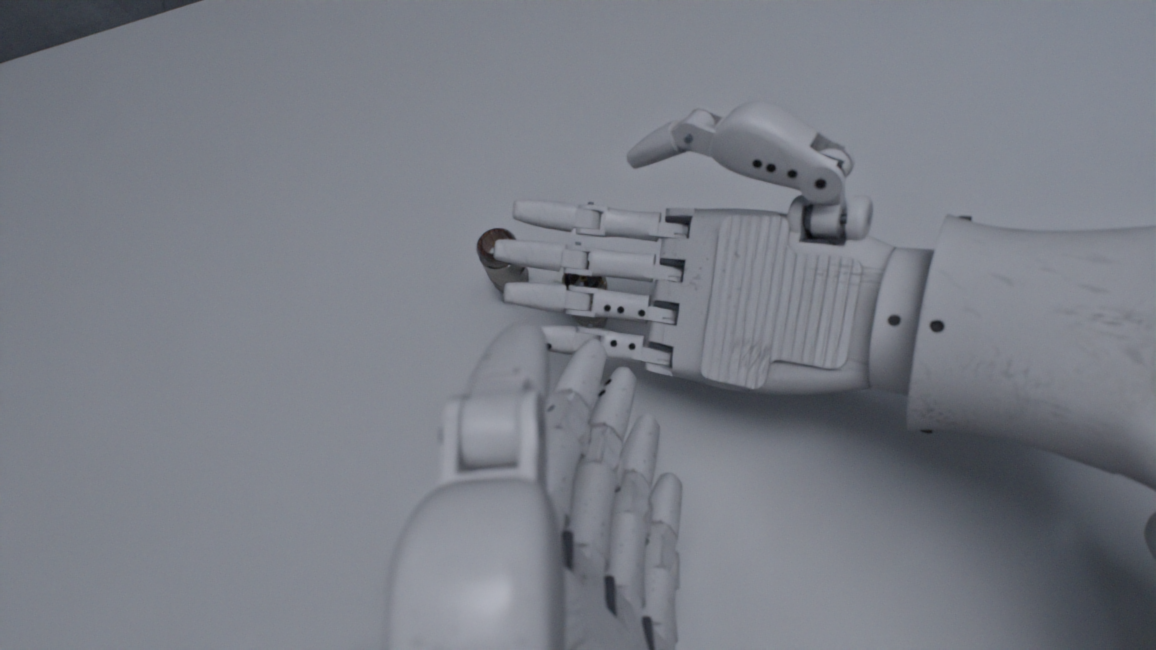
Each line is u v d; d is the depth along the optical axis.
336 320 0.359
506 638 0.056
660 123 0.401
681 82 0.418
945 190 0.343
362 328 0.353
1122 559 0.244
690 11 0.455
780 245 0.211
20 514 0.324
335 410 0.329
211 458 0.325
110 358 0.369
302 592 0.283
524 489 0.070
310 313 0.364
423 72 0.464
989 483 0.264
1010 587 0.244
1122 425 0.132
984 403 0.156
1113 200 0.325
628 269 0.258
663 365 0.256
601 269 0.261
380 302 0.361
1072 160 0.341
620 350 0.261
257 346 0.357
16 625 0.295
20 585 0.304
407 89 0.457
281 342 0.356
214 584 0.291
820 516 0.267
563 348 0.262
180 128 0.473
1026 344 0.144
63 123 0.498
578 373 0.177
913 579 0.250
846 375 0.200
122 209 0.435
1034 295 0.145
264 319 0.367
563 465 0.147
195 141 0.462
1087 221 0.321
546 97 0.430
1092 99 0.360
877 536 0.260
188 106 0.486
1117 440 0.134
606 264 0.260
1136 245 0.136
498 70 0.453
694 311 0.238
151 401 0.349
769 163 0.196
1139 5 0.393
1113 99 0.358
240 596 0.286
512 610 0.057
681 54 0.432
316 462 0.315
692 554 0.267
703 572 0.263
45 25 0.545
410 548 0.062
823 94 0.394
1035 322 0.143
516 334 0.104
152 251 0.409
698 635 0.251
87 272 0.408
